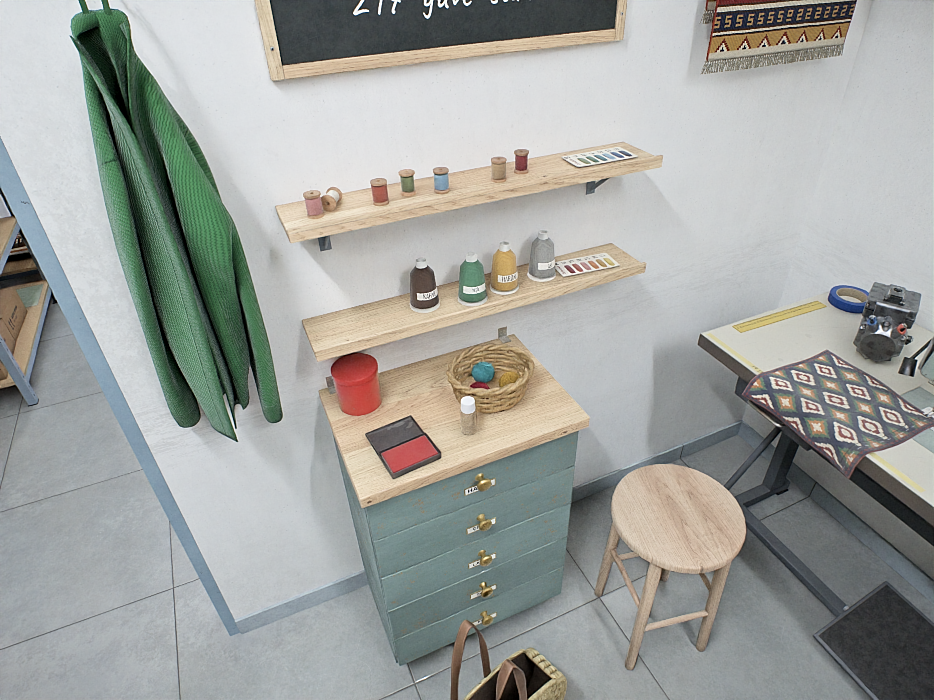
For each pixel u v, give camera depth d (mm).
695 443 2257
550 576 1653
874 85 1537
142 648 1722
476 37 1113
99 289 1084
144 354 1185
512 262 1314
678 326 1851
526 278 1403
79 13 781
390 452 1217
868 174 1617
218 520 1494
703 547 1376
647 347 1842
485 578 1517
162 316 1030
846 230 1721
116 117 834
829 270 1807
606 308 1673
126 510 2135
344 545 1744
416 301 1285
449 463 1207
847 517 1973
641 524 1433
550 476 1397
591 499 2124
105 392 1191
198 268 992
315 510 1618
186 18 924
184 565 1946
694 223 1639
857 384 1395
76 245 1029
